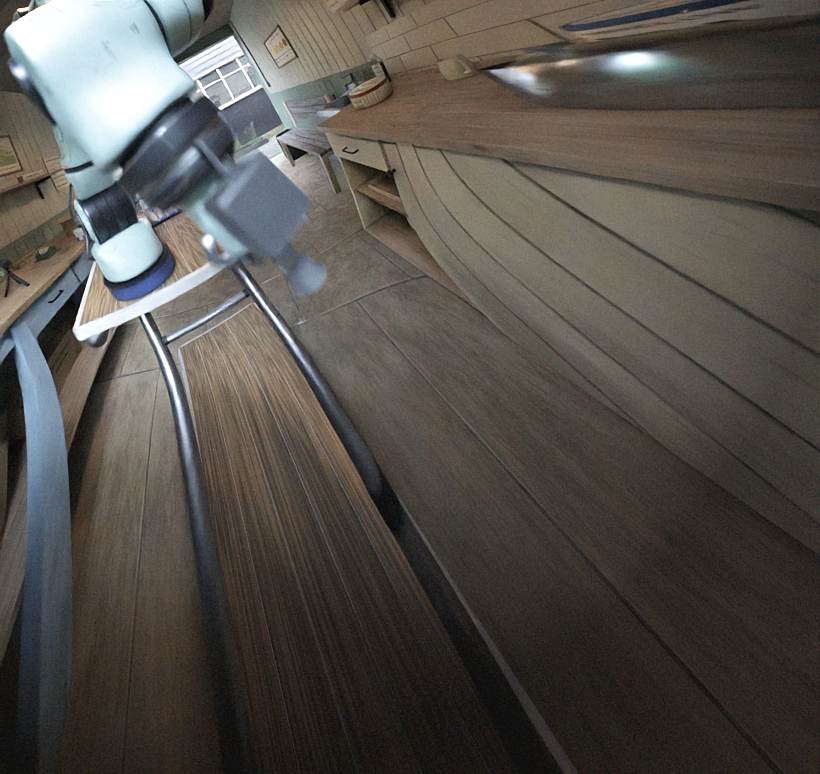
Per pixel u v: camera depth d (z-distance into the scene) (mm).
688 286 340
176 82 116
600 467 538
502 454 546
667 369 417
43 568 593
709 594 489
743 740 454
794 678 468
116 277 415
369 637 442
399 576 451
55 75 101
